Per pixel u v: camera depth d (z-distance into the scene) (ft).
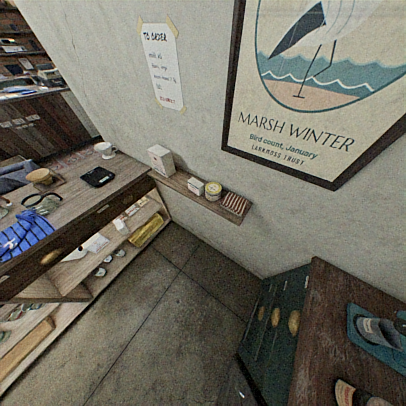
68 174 3.131
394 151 0.947
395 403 1.297
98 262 3.520
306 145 1.194
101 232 4.041
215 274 4.557
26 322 2.874
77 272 3.367
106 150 3.354
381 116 0.861
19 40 9.194
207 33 1.080
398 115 0.823
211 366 3.300
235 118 1.381
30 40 9.230
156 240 5.253
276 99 1.096
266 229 2.424
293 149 1.274
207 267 4.687
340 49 0.782
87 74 2.297
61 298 3.021
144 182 3.435
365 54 0.749
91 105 2.952
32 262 2.222
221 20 0.988
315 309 1.730
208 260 4.832
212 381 3.158
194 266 4.699
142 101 1.998
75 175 3.115
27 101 6.782
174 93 1.605
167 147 2.426
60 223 2.344
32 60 9.918
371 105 0.853
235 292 4.252
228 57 1.107
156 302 4.055
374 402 1.035
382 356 1.438
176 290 4.253
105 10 1.406
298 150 1.256
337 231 1.636
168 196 4.100
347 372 1.410
